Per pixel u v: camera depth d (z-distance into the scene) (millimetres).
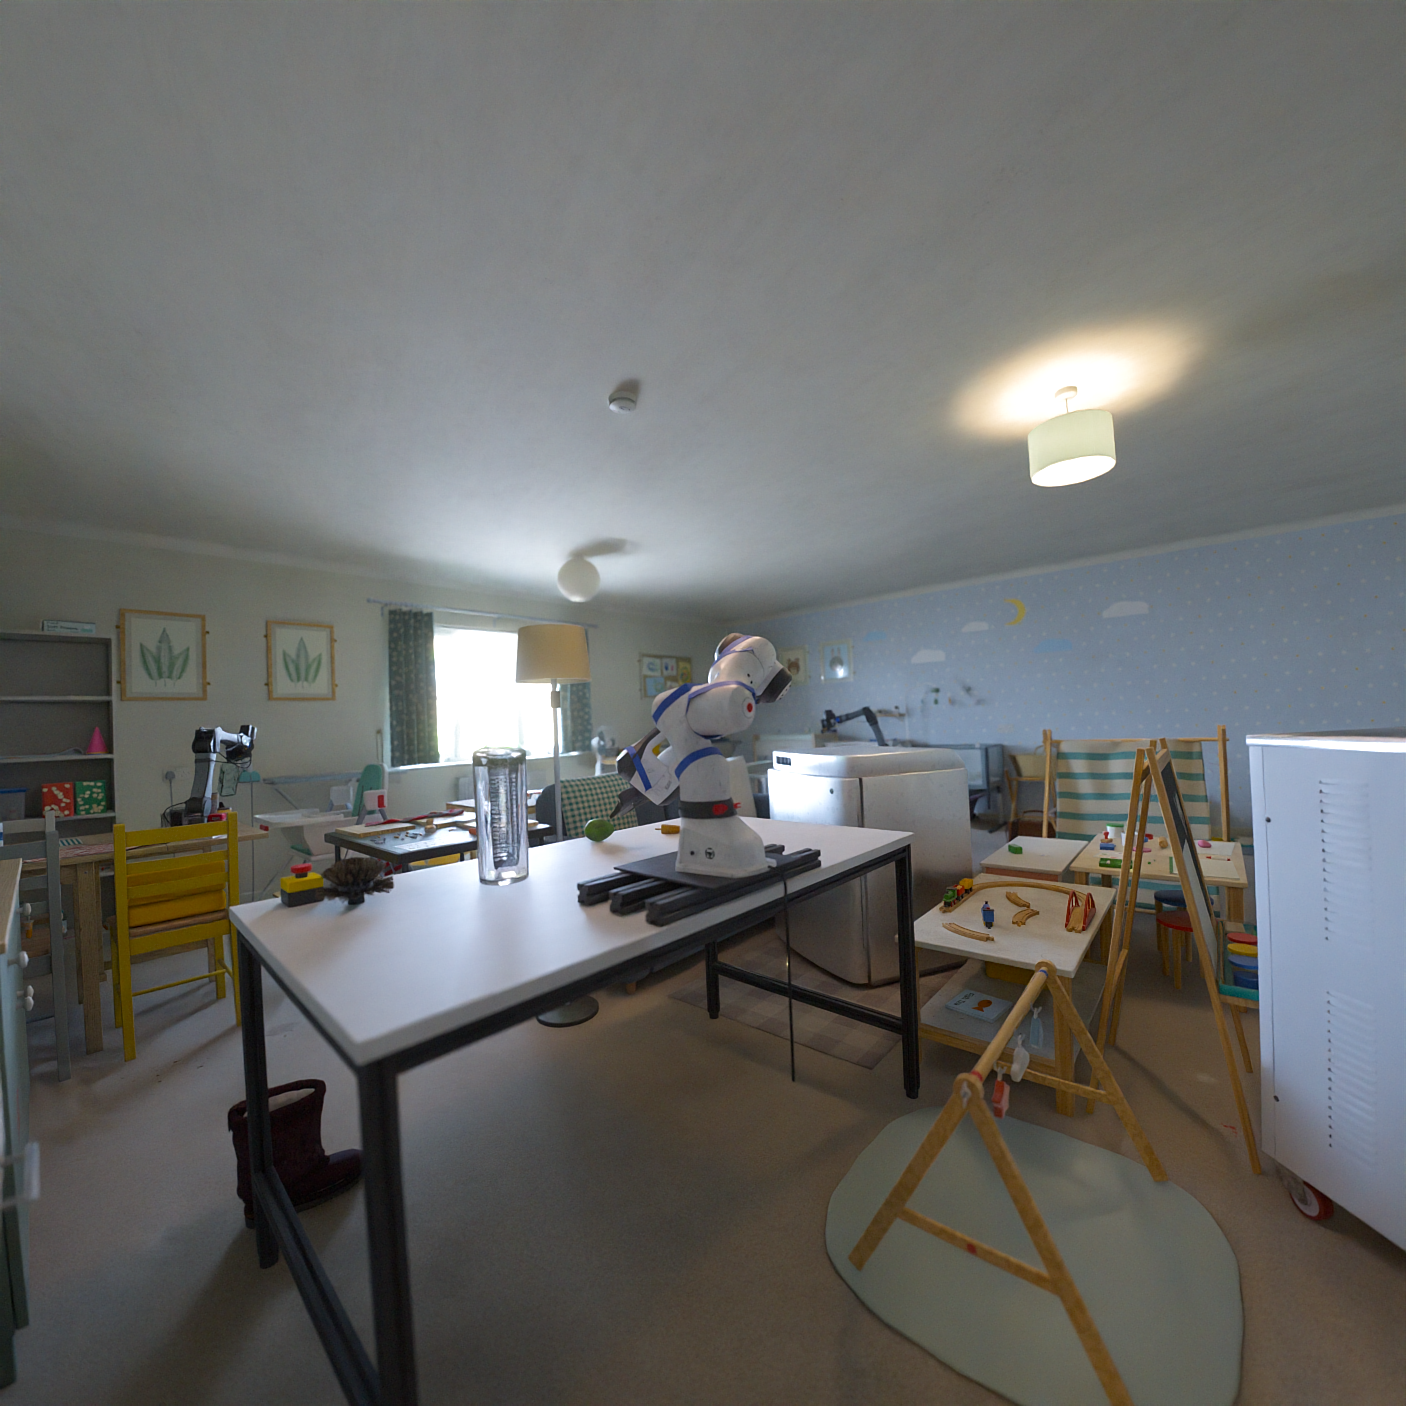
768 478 3385
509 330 2015
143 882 2210
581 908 1171
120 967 2089
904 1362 1002
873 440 2960
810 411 2655
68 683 3437
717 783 1273
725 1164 1513
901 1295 1115
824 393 2509
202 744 2567
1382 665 4209
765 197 1531
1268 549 4622
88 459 2708
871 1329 1065
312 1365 1024
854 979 2449
